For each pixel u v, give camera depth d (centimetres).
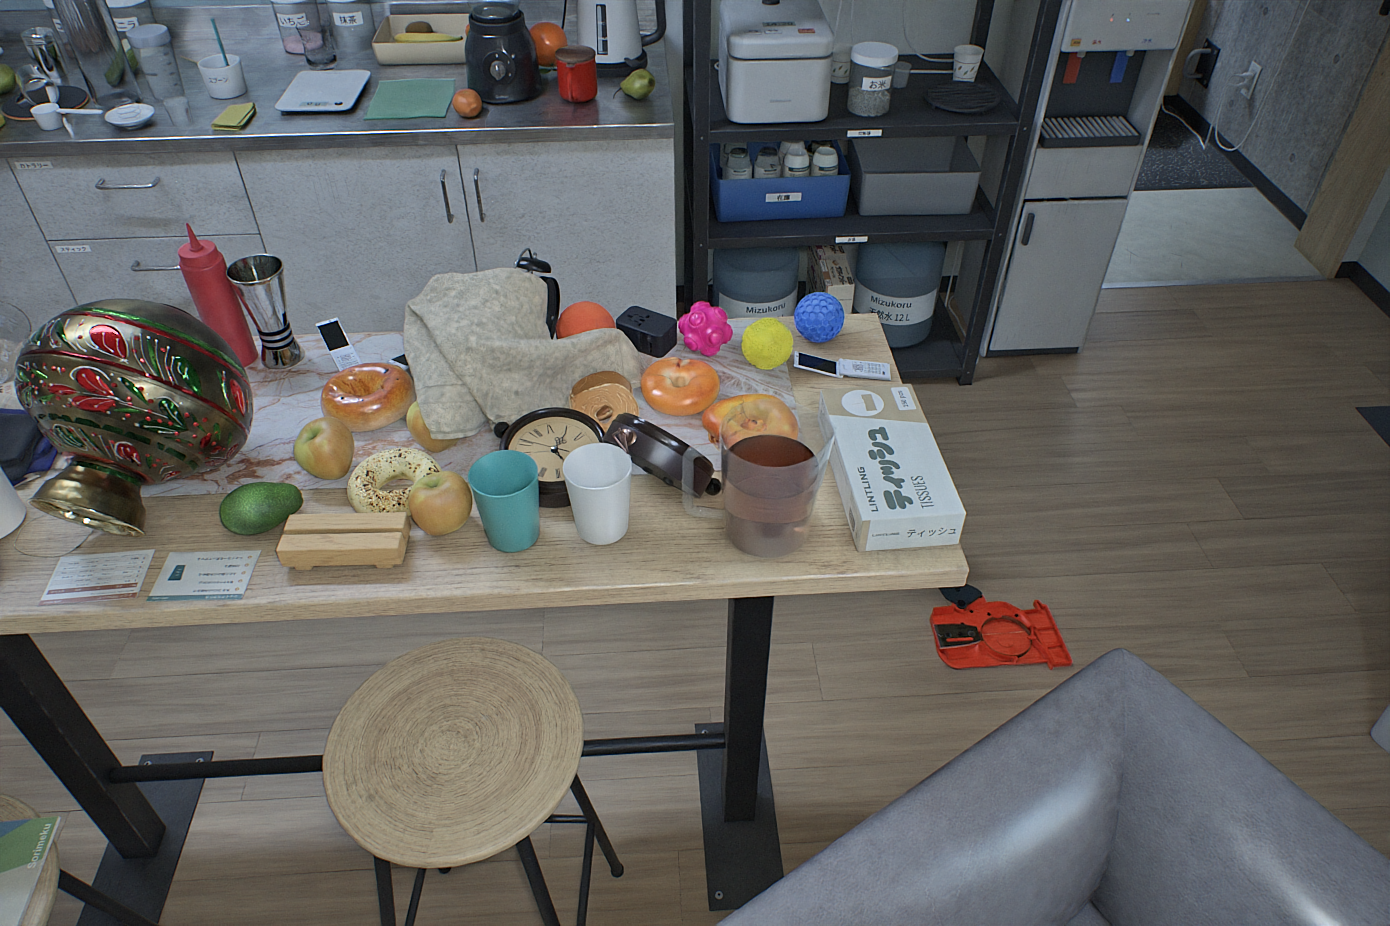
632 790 193.1
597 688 210.5
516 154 221.6
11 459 118.7
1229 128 391.6
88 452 104.8
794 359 134.2
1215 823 114.6
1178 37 234.3
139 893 177.8
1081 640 219.6
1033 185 258.4
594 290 246.4
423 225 231.7
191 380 105.2
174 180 220.6
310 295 242.2
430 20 254.2
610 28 230.6
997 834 113.4
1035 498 252.7
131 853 181.0
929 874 109.7
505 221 232.4
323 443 114.3
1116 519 247.1
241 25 254.2
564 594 107.3
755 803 183.3
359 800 118.0
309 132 214.8
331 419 116.9
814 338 137.4
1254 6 372.8
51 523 114.2
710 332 133.0
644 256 240.9
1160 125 417.4
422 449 123.2
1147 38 233.7
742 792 180.4
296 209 227.0
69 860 182.9
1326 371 291.7
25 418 123.3
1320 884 107.8
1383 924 104.1
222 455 112.3
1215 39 398.3
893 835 110.3
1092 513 248.7
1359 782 194.2
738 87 227.1
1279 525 245.5
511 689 129.5
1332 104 333.8
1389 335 305.1
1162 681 125.0
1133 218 359.0
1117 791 121.7
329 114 221.7
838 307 136.6
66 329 102.6
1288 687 210.5
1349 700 208.1
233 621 106.9
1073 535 243.1
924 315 283.9
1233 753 117.5
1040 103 245.1
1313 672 213.3
